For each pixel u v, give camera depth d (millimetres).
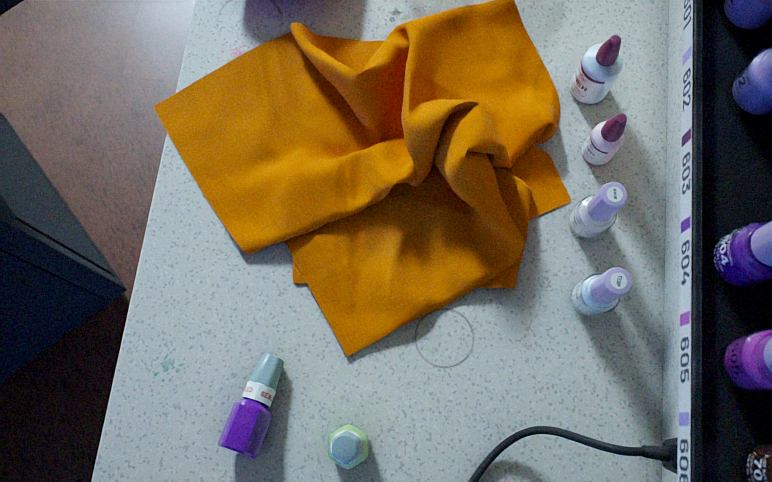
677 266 550
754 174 398
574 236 587
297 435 547
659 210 592
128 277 1507
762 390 352
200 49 638
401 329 568
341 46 634
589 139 582
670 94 610
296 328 569
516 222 578
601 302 530
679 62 597
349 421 549
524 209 576
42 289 1223
